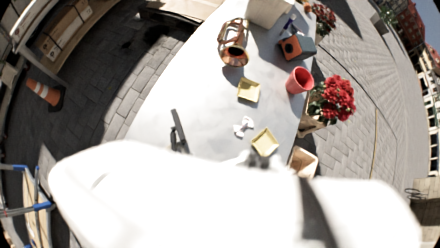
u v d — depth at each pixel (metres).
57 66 0.694
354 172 1.269
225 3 0.687
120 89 0.999
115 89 0.990
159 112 0.518
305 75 0.584
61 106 0.835
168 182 0.061
